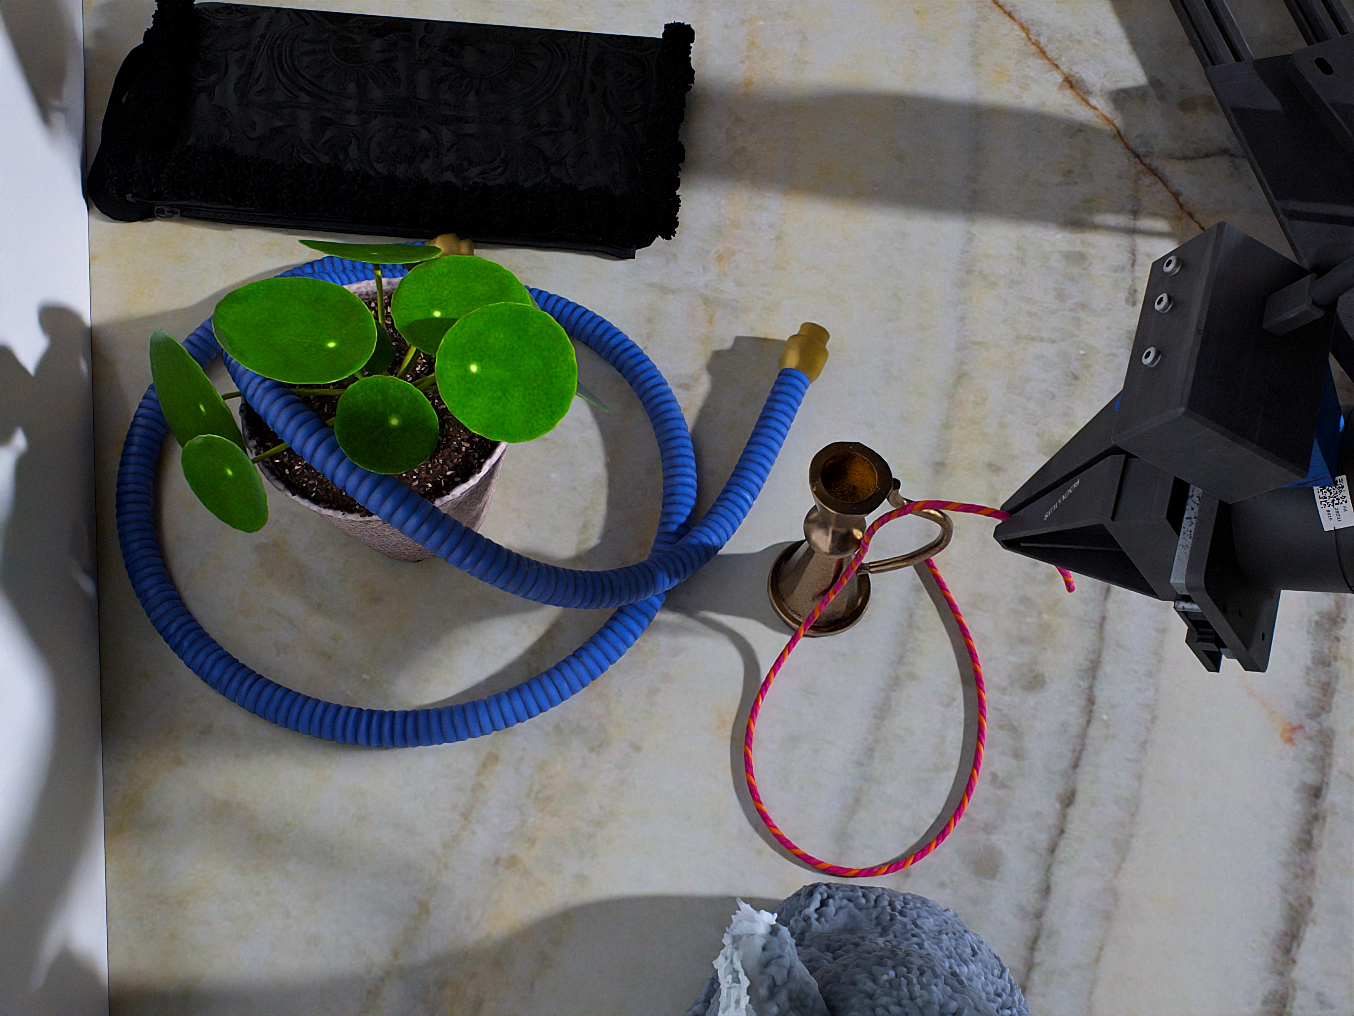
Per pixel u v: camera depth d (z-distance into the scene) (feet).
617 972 1.914
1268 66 2.562
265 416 1.797
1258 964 1.931
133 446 2.205
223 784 2.022
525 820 2.006
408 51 2.590
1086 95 2.637
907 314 2.408
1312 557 1.410
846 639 2.138
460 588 2.166
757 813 2.015
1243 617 1.481
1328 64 2.526
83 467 2.193
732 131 2.585
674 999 1.899
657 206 2.418
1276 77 2.550
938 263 2.457
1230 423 1.224
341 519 1.860
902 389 2.340
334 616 2.142
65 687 1.941
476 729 2.018
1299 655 2.137
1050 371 2.360
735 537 2.212
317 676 2.098
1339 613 2.169
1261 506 1.424
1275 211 2.425
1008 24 2.716
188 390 1.877
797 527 2.222
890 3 2.736
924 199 2.521
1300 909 1.966
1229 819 2.022
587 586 1.928
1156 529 1.474
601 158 2.492
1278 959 1.935
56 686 1.908
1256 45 2.701
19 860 1.683
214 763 2.036
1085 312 2.415
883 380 2.347
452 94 2.537
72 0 2.635
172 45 2.572
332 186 2.407
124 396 2.311
